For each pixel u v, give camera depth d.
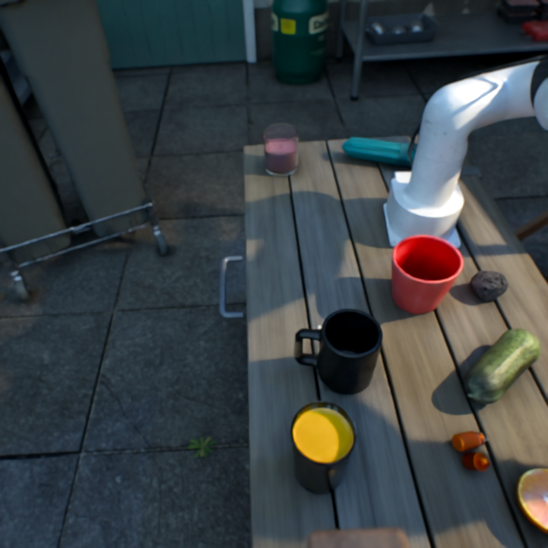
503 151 2.023
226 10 2.636
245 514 1.048
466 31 2.434
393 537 0.199
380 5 2.631
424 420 0.624
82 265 1.644
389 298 0.775
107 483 1.111
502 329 0.721
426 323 0.736
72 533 1.038
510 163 1.957
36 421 1.232
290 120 2.304
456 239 0.859
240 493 1.081
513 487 0.559
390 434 0.612
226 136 2.224
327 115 2.321
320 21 2.344
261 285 0.809
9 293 1.565
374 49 2.324
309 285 0.804
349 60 2.782
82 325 1.453
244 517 1.044
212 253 1.656
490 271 0.755
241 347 1.367
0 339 1.430
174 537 1.022
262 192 0.999
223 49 2.778
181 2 2.582
